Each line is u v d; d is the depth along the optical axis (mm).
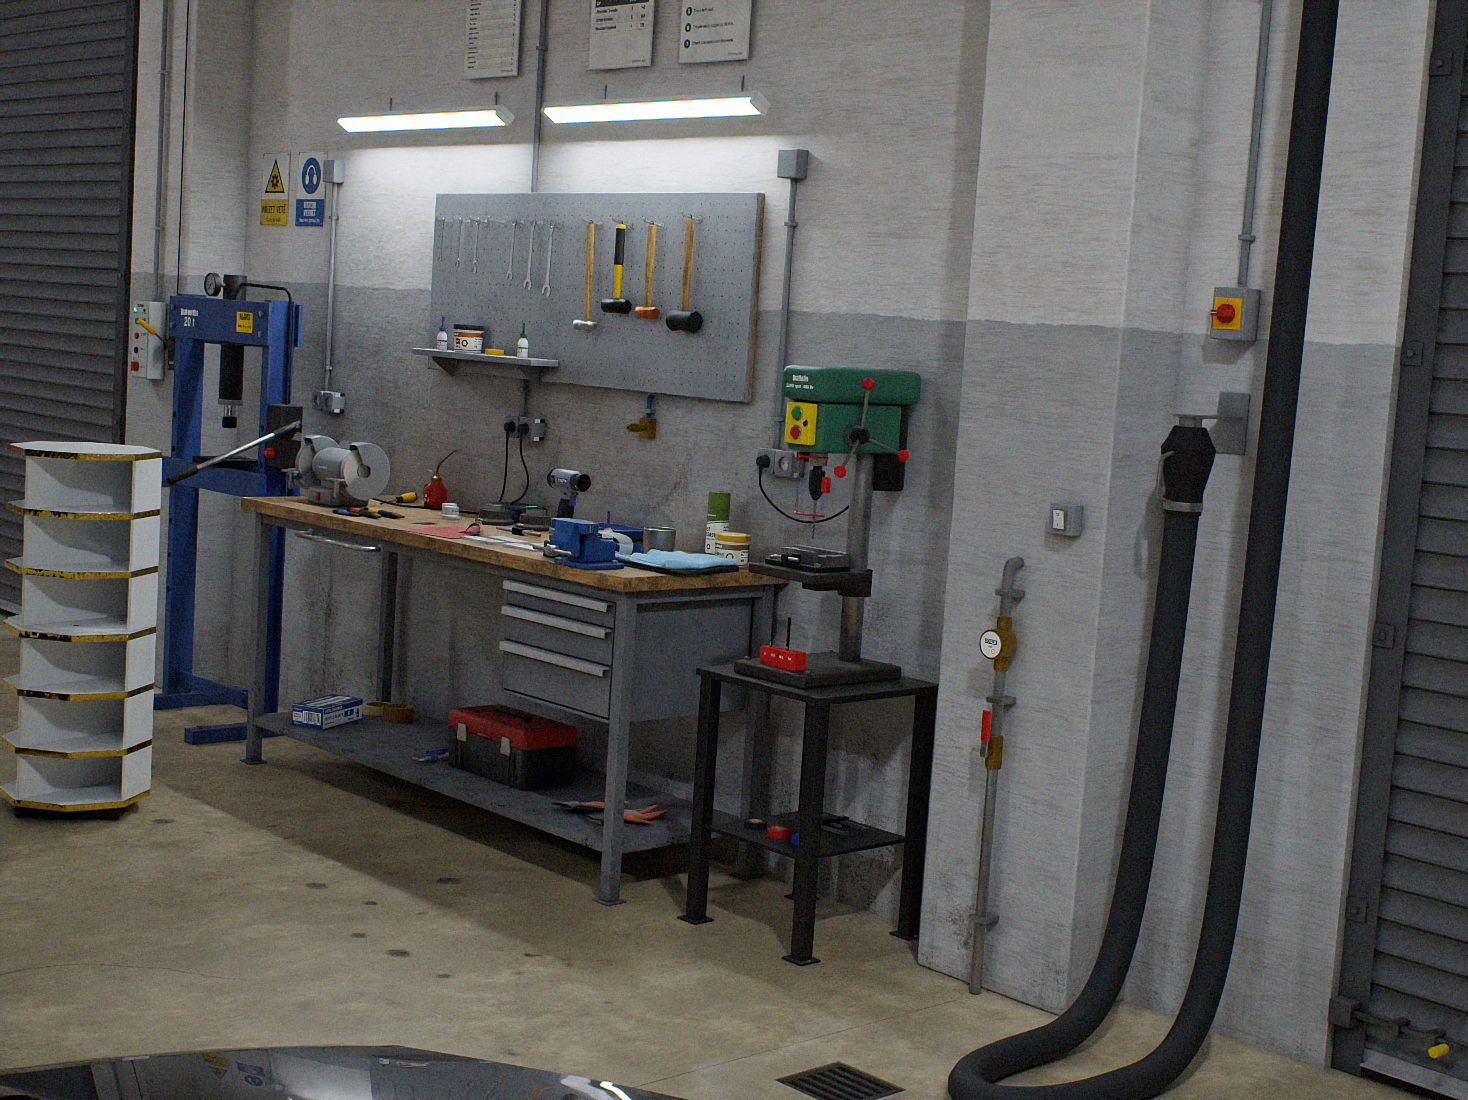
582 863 5927
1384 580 4498
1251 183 4663
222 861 5702
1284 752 4660
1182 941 4875
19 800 5992
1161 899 4916
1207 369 4786
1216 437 4765
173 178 7914
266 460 7219
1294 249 4361
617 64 6286
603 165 6385
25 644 5960
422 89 7093
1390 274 4440
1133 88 4631
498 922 5304
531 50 6638
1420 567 4465
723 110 5844
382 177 7287
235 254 7982
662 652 5612
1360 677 4515
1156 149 4677
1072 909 4816
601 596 5526
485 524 6463
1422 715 4461
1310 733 4610
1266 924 4705
